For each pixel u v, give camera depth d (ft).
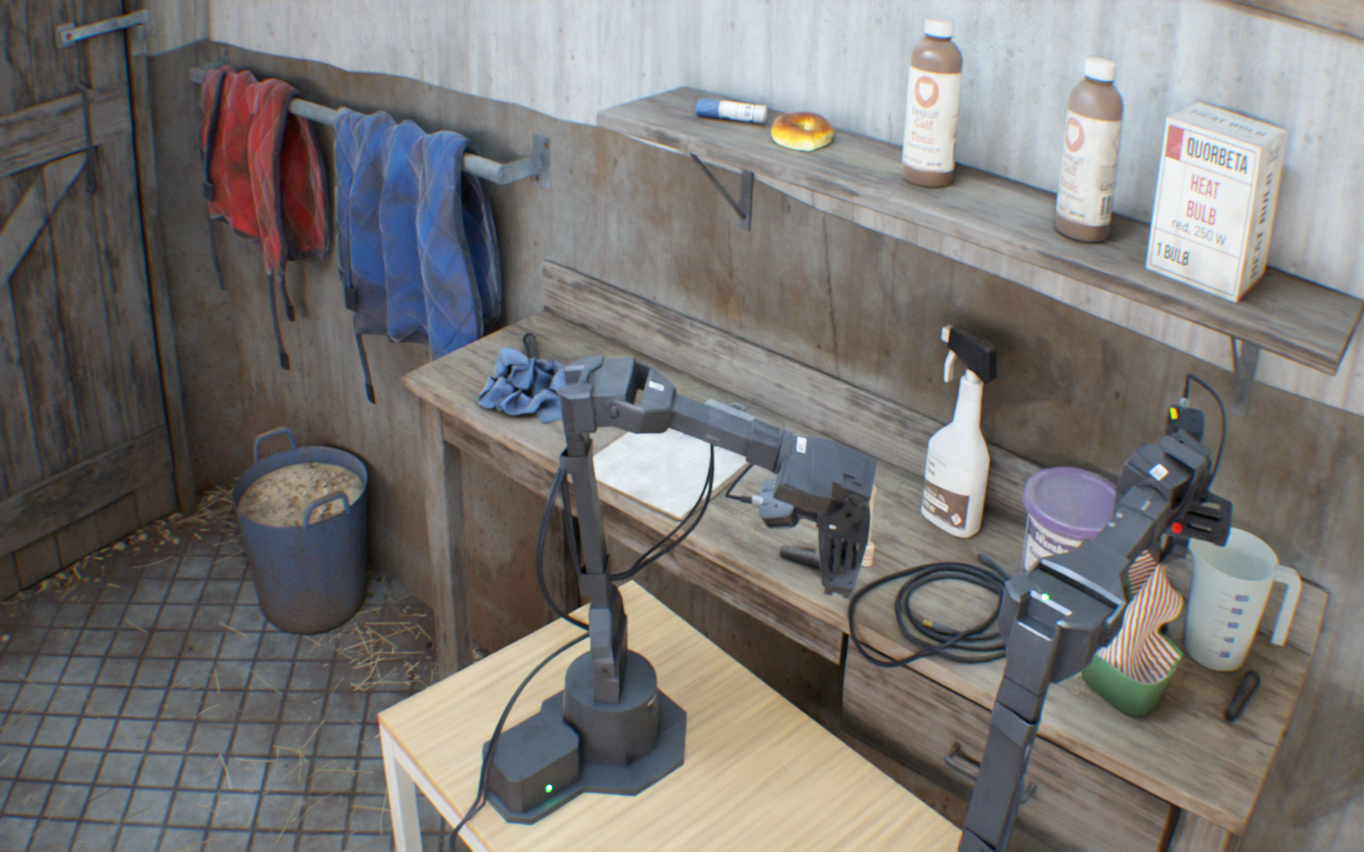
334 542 9.489
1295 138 4.684
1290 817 5.528
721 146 5.798
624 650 5.045
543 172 7.744
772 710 5.373
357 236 8.353
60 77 8.932
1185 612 5.466
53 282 9.387
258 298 10.789
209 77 9.545
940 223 5.132
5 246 8.847
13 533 9.525
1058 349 5.744
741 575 5.728
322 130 9.323
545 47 7.433
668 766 4.999
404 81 8.448
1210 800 4.411
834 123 6.226
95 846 7.536
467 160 7.603
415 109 8.450
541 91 7.566
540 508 8.773
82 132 9.183
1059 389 5.801
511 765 4.725
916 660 5.176
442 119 8.280
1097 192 4.855
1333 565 5.067
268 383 11.103
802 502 4.543
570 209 7.686
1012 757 3.553
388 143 8.031
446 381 7.101
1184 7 4.846
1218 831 4.464
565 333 7.727
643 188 7.224
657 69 6.896
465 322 7.976
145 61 9.456
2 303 9.011
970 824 3.686
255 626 9.795
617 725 4.909
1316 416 4.950
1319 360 4.183
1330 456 4.951
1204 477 4.192
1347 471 4.912
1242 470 5.264
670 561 6.136
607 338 7.691
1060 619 3.470
